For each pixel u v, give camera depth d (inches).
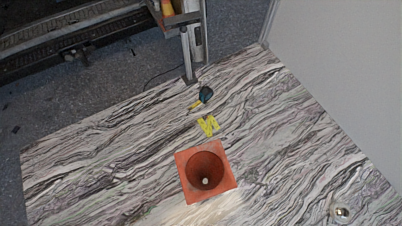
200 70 35.46
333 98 29.25
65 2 67.16
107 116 31.33
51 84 77.53
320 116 31.27
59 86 76.90
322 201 25.62
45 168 27.60
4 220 55.56
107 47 86.53
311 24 27.06
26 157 28.31
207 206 25.43
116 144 29.23
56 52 61.71
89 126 30.55
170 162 28.02
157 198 25.87
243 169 27.56
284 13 30.53
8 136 67.60
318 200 25.68
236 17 95.34
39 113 71.91
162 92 33.36
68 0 67.66
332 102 29.74
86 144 29.22
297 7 27.87
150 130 30.24
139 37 89.34
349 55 24.11
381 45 20.39
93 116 31.34
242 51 37.54
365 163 27.84
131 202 25.64
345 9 22.11
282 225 24.40
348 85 26.05
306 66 31.32
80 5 66.15
